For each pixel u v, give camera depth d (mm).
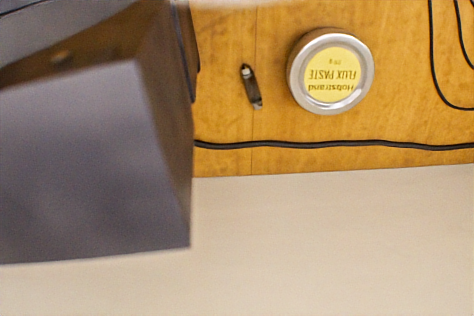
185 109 122
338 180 276
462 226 234
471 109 245
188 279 202
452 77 241
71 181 77
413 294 191
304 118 251
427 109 255
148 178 79
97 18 105
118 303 186
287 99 241
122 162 76
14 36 112
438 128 266
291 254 218
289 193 264
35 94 65
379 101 248
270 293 195
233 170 271
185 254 217
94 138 72
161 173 78
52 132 70
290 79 209
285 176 279
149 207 83
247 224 238
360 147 269
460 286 193
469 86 246
